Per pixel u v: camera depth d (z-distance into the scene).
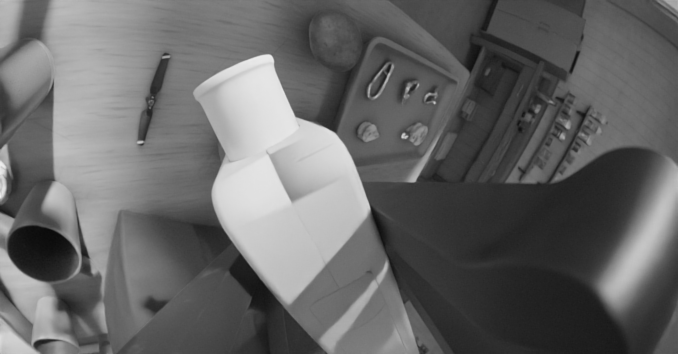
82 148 0.201
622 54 1.181
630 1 0.783
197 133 0.306
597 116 1.507
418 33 0.451
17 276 0.160
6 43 0.071
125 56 0.189
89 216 0.245
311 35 0.286
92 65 0.167
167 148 0.288
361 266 0.051
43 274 0.148
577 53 1.498
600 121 1.489
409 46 0.460
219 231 0.416
